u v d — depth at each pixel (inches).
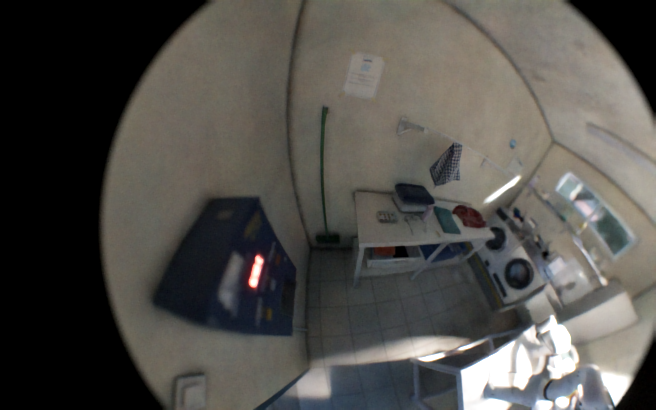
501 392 8.70
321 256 59.56
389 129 30.69
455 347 41.96
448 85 21.97
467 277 72.15
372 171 39.55
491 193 59.21
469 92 23.11
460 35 9.76
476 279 72.47
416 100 25.29
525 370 13.06
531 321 42.38
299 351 24.97
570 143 21.50
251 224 9.02
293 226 37.44
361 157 35.32
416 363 31.47
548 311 28.54
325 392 21.58
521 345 19.27
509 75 15.88
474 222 49.10
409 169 41.61
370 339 40.41
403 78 20.46
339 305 46.83
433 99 25.24
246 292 7.14
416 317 50.48
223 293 4.47
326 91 19.69
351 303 48.81
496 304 56.03
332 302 46.82
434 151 37.91
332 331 38.91
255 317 7.37
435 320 50.70
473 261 77.45
